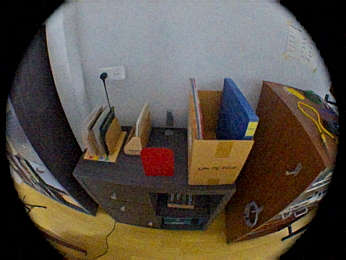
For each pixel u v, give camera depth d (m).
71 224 0.992
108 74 0.684
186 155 0.725
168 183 0.608
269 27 0.476
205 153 0.472
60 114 0.773
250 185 0.746
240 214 0.799
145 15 0.523
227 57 0.624
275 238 0.840
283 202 0.404
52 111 0.691
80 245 0.841
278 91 0.543
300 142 0.366
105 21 0.531
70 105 0.725
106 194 0.709
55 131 0.730
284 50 0.531
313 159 0.287
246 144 0.440
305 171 0.318
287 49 0.521
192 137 0.490
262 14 0.441
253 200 0.670
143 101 0.815
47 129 0.654
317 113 0.409
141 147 0.691
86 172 0.634
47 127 0.654
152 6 0.492
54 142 0.720
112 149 0.709
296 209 0.462
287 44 0.502
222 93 0.687
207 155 0.478
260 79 0.666
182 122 0.884
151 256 0.873
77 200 0.901
